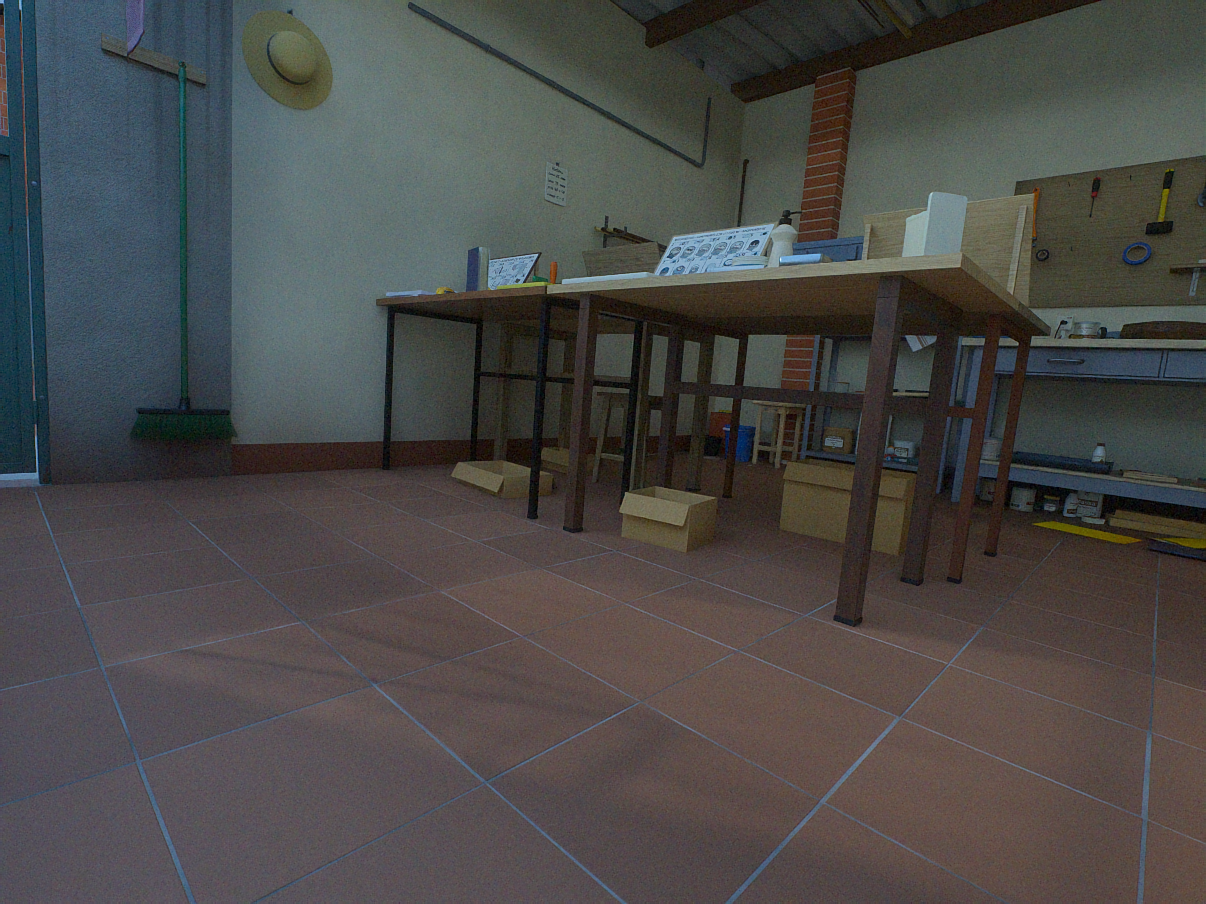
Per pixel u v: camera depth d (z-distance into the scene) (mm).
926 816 737
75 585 1230
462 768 760
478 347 3137
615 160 3753
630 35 3693
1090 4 3223
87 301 2052
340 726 827
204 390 2339
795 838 684
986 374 1663
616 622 1262
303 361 2589
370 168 2676
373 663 1008
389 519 1955
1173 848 712
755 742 867
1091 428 3291
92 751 735
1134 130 3122
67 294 2012
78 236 2011
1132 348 2715
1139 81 3100
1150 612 1604
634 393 2411
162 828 627
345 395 2742
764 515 2493
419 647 1079
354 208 2651
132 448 2201
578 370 1918
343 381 2726
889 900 608
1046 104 3373
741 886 612
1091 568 2031
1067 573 1943
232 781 703
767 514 2519
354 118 2596
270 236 2428
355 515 1971
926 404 1650
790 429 4388
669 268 2198
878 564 1875
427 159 2863
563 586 1455
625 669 1057
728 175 4642
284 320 2511
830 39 4007
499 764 773
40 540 1484
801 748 861
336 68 2515
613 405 2901
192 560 1430
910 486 1995
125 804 654
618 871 619
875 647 1236
